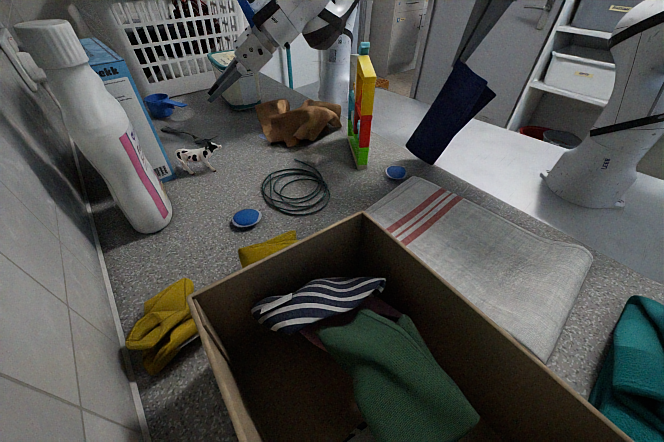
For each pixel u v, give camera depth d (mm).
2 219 227
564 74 1614
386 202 507
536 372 199
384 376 199
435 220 476
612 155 606
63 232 335
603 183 643
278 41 581
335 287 289
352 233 320
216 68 763
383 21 3409
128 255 426
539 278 384
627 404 259
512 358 212
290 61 1587
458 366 272
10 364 160
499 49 1914
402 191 530
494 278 393
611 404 262
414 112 1066
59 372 197
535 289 369
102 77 415
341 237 311
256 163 610
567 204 686
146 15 1123
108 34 713
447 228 463
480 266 408
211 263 416
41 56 300
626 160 602
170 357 305
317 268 320
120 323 348
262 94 896
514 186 737
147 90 819
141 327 315
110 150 355
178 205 509
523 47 1806
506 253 426
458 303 237
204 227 469
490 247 434
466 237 449
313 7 556
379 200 517
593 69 1510
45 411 166
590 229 625
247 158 624
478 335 232
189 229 466
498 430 261
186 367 313
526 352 200
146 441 262
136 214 423
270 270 271
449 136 528
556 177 718
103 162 360
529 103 1904
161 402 289
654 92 546
